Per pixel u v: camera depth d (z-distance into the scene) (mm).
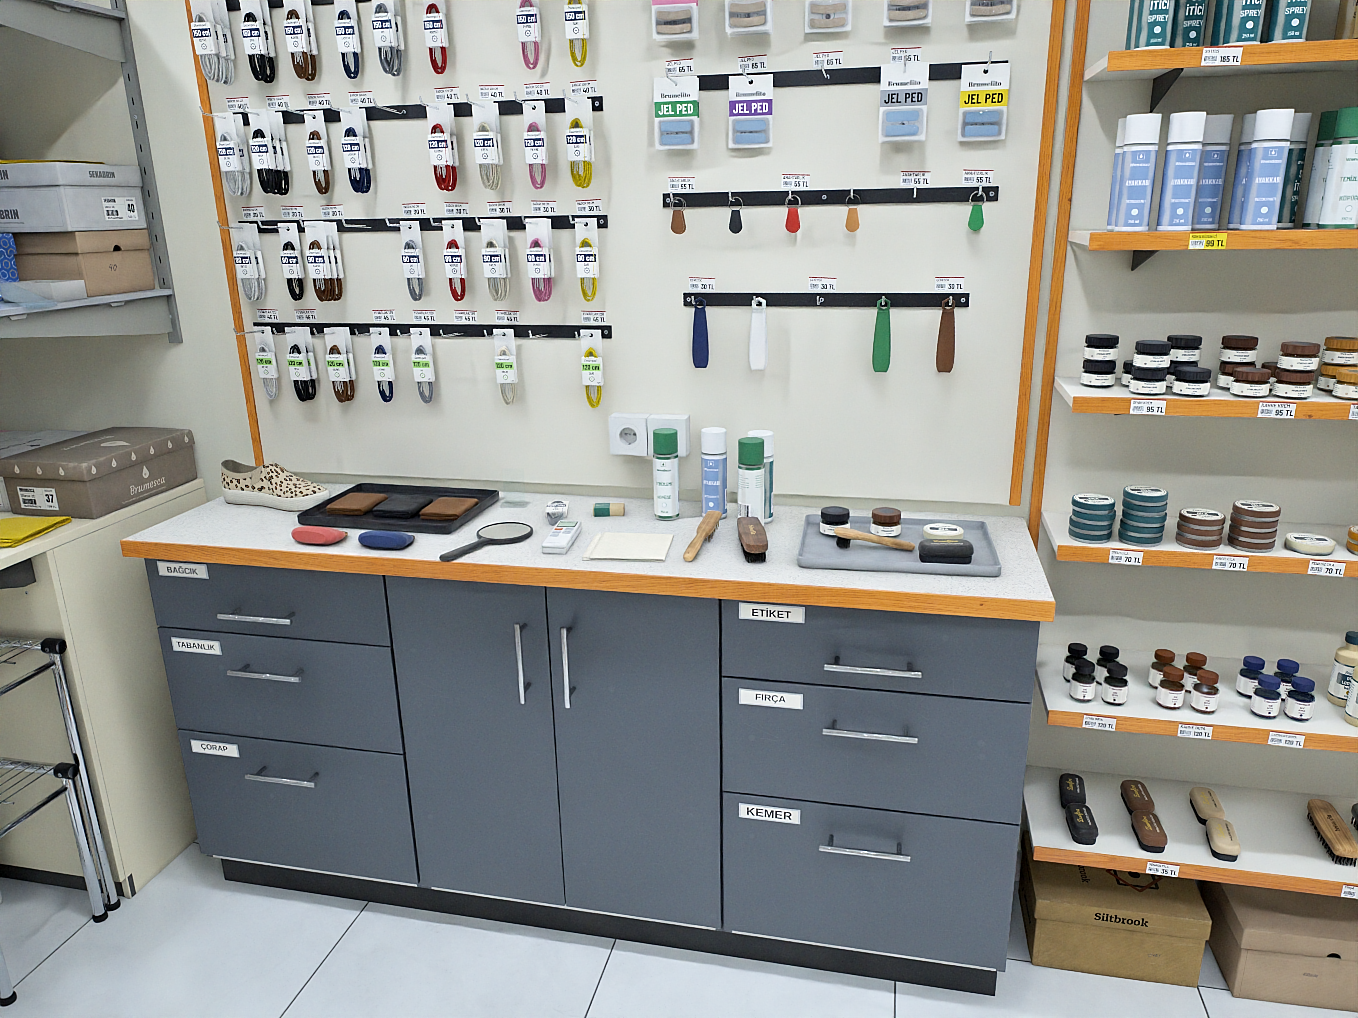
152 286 2298
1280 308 1798
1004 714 1715
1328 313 1783
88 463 2101
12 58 2240
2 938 2159
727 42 1874
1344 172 1551
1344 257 1751
